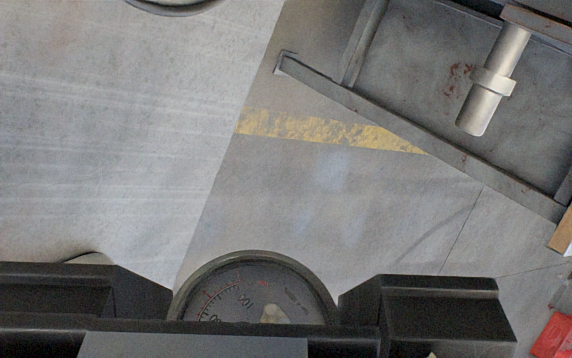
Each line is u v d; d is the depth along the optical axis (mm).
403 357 137
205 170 420
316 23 1833
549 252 4496
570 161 1393
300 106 1954
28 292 143
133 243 407
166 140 386
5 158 320
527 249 4126
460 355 137
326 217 2341
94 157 356
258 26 393
